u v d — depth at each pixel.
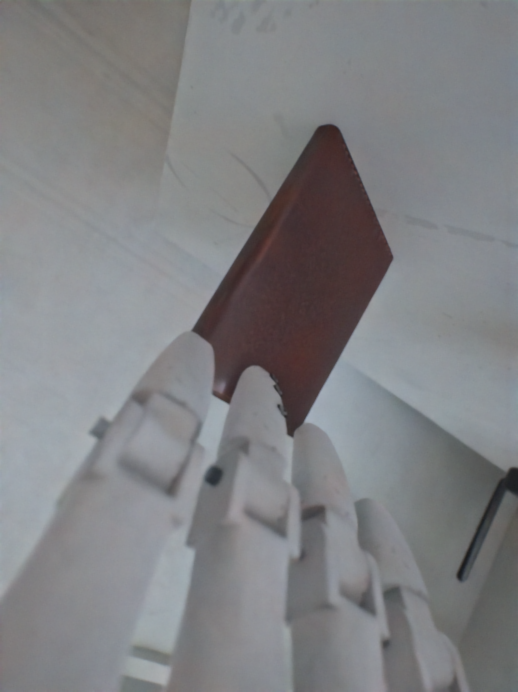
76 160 0.461
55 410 0.465
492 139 0.106
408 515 0.666
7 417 0.448
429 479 0.679
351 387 0.612
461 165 0.119
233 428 0.071
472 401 0.330
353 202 0.149
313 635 0.051
